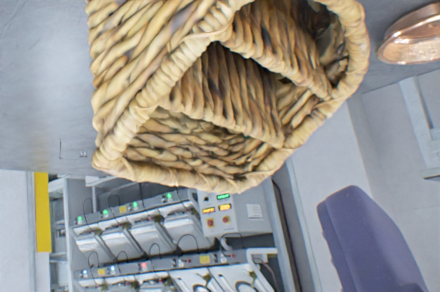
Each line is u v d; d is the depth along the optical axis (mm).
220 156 754
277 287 3486
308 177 3527
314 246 3428
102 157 527
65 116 1181
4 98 1043
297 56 638
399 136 3356
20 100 1060
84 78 977
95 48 569
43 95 1044
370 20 846
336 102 702
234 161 772
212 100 614
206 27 470
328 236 129
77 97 1070
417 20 790
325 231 131
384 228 129
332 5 542
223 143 765
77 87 1017
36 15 742
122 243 4402
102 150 525
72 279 4760
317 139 3516
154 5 515
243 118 663
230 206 3449
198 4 480
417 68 1069
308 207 3497
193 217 3794
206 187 686
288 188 3902
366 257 118
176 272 3864
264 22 577
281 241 3552
